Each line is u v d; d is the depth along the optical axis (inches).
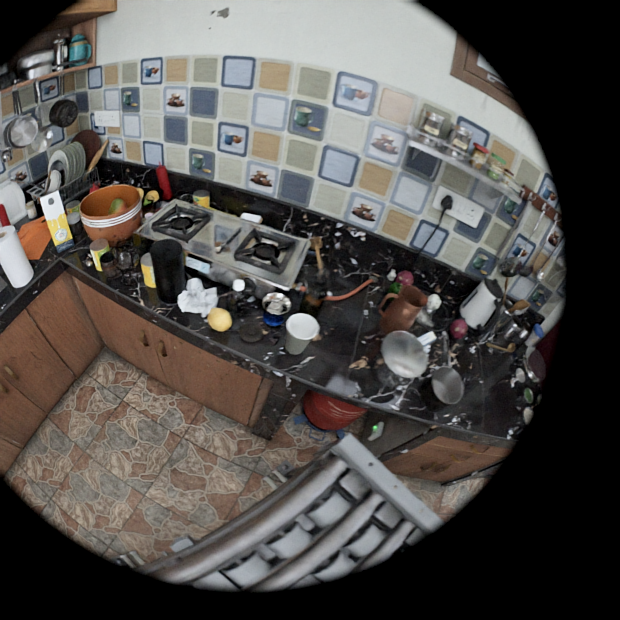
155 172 55.10
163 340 42.09
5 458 32.57
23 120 34.33
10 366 35.15
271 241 42.08
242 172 47.78
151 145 51.89
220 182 51.03
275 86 35.72
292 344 31.51
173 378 51.83
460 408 26.86
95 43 38.83
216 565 14.14
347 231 45.36
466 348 34.22
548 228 25.17
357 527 17.20
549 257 26.70
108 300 43.05
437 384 29.78
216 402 50.02
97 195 43.82
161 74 40.59
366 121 33.50
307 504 19.47
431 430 27.06
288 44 30.58
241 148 44.92
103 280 38.76
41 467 37.20
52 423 45.76
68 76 45.18
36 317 39.91
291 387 32.42
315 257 46.65
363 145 35.98
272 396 36.46
